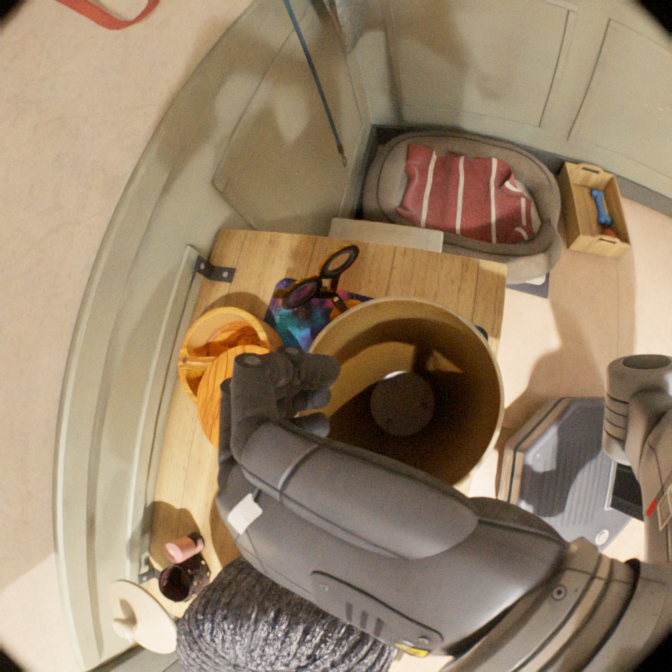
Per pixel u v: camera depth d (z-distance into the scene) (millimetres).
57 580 237
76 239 266
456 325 249
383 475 77
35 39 123
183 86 332
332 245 445
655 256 977
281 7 448
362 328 289
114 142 273
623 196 1050
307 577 80
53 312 256
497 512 70
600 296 1027
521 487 775
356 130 1074
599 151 910
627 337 969
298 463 81
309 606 216
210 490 415
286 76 557
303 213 798
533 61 690
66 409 270
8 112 142
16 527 199
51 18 122
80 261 278
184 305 459
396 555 68
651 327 942
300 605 218
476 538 64
